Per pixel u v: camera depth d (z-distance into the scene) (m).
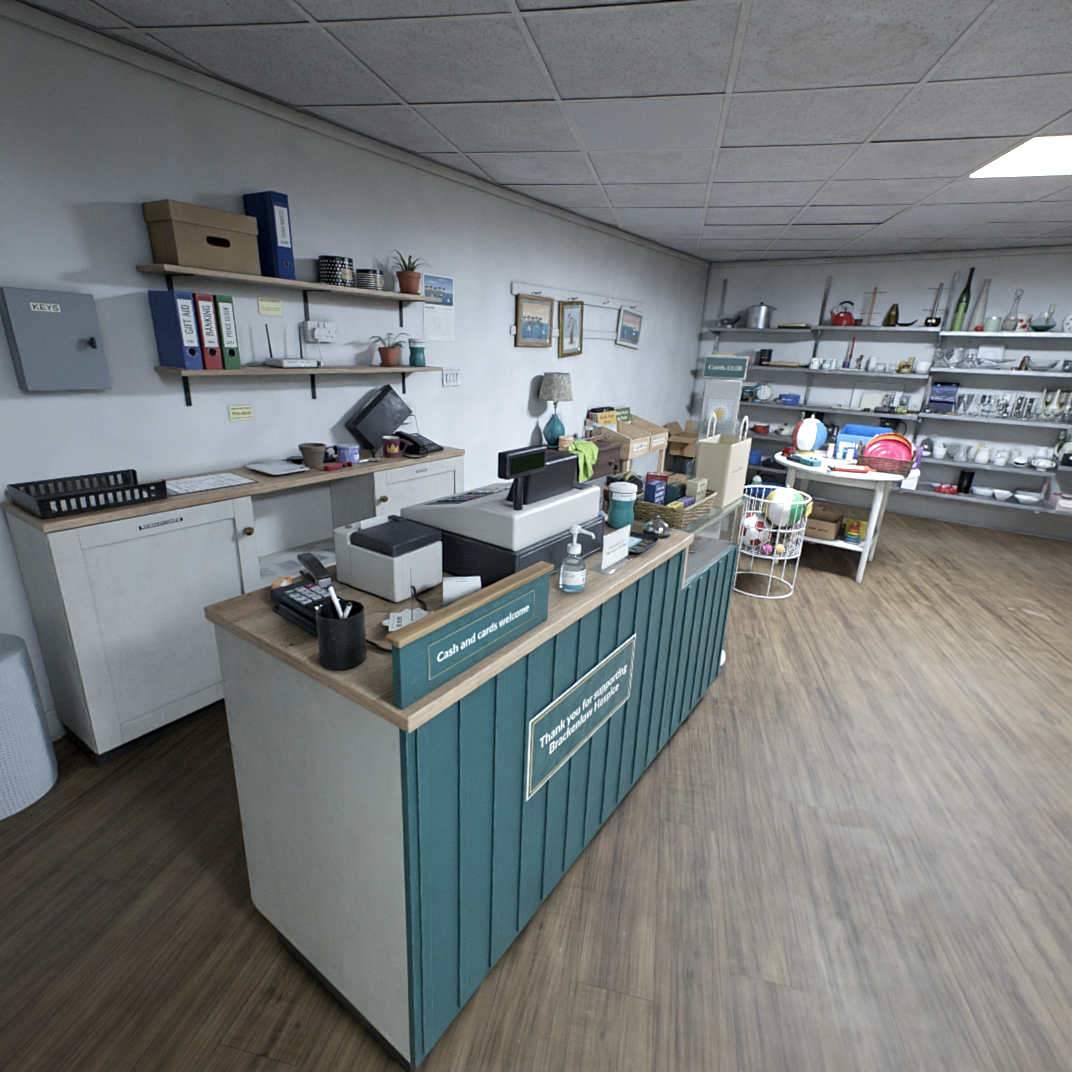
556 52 1.828
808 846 1.857
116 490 1.906
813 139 2.487
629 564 1.572
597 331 4.668
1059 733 2.488
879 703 2.625
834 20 1.602
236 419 2.470
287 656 1.080
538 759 1.324
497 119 2.394
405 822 1.003
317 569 1.347
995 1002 1.456
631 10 1.587
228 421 2.448
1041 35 1.659
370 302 2.887
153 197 2.085
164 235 2.028
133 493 1.947
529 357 4.018
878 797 2.076
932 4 1.527
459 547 1.409
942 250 5.055
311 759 1.145
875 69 1.869
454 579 1.255
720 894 1.681
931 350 5.305
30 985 1.403
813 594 3.752
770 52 1.778
